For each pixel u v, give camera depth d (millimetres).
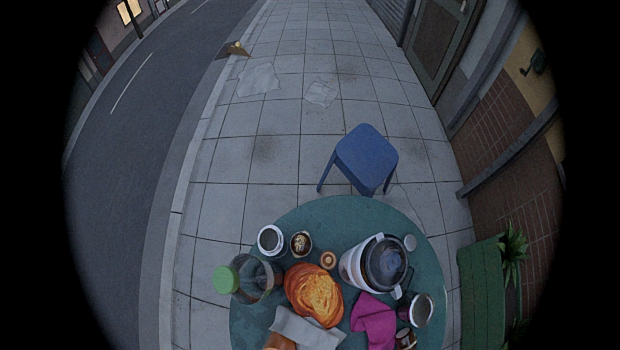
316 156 1356
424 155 1370
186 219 1120
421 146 1411
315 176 1284
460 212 1135
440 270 356
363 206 439
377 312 320
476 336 553
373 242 197
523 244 488
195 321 807
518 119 600
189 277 938
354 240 403
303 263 359
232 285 149
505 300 468
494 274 576
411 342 251
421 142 1431
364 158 822
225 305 887
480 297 640
